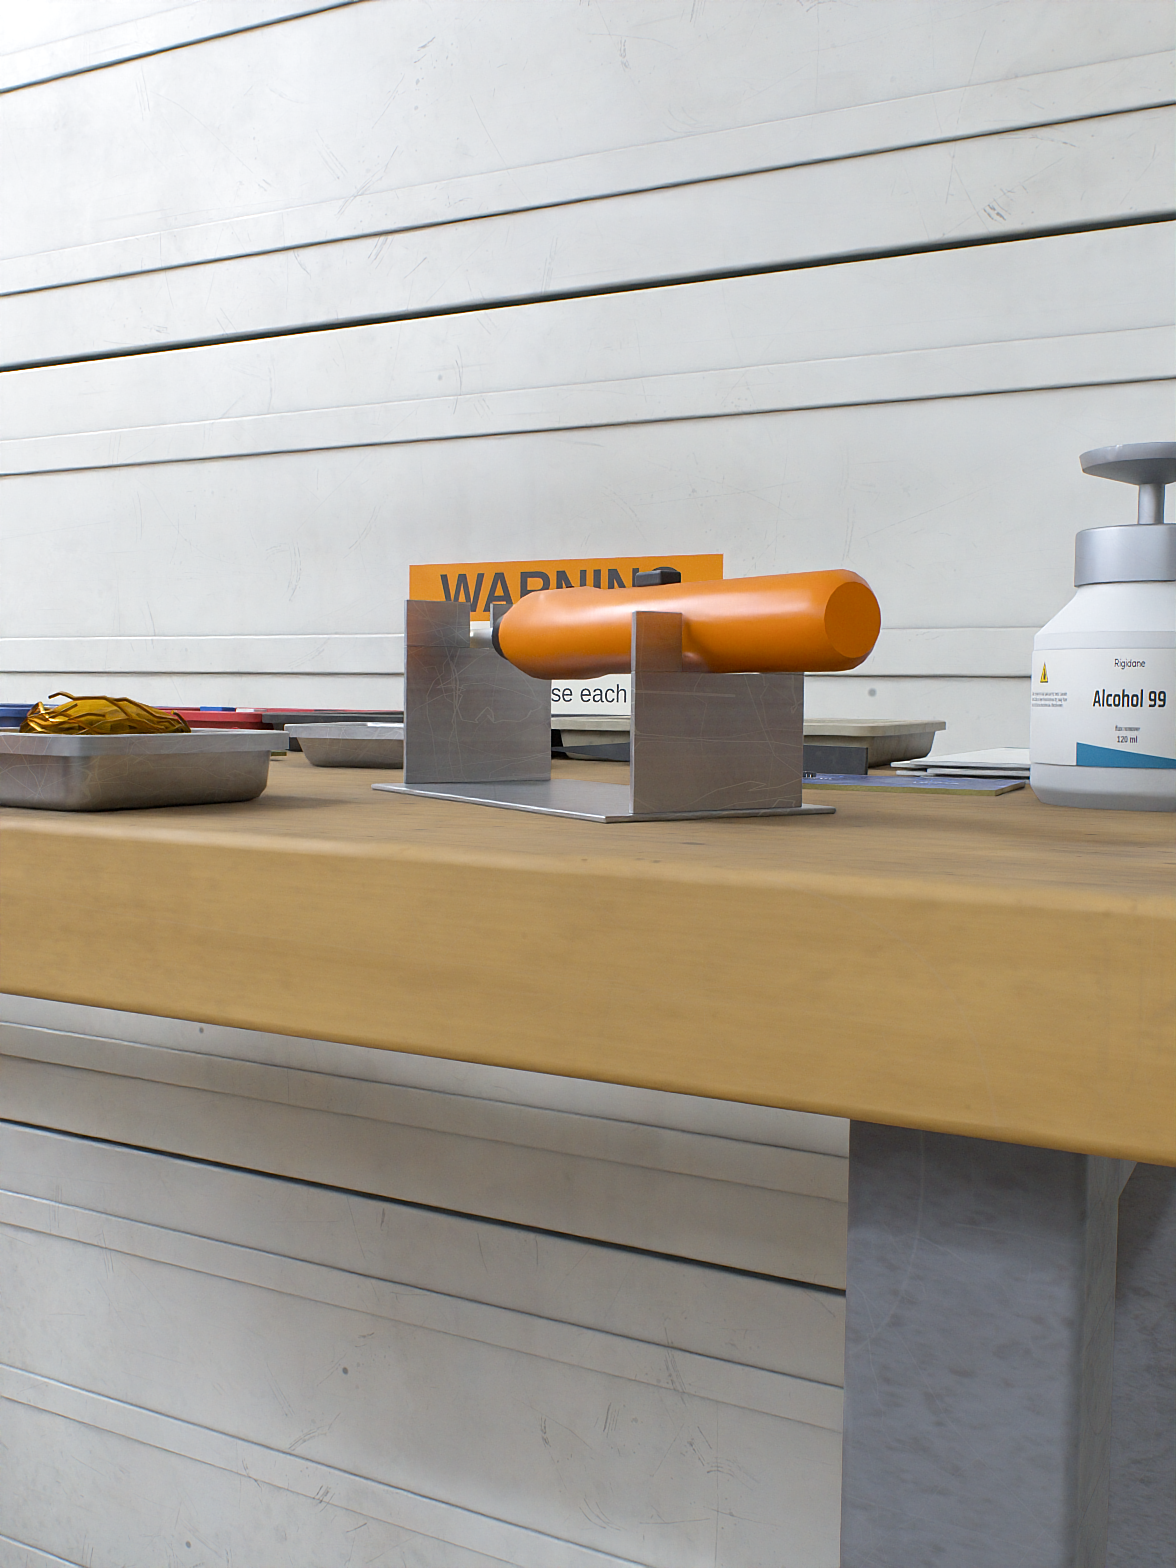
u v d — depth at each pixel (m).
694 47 0.785
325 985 0.258
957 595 0.735
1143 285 0.688
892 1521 0.256
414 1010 0.249
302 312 0.914
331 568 0.913
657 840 0.260
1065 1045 0.200
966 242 0.729
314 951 0.258
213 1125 0.981
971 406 0.727
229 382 0.943
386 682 0.898
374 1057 0.917
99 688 1.009
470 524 0.865
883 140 0.738
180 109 0.951
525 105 0.834
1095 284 0.698
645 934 0.228
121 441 0.985
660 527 0.809
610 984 0.231
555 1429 0.869
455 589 0.867
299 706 0.930
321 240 0.901
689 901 0.224
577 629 0.338
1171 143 0.679
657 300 0.803
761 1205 0.801
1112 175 0.692
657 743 0.301
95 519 1.003
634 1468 0.846
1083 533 0.358
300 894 0.259
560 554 0.838
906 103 0.732
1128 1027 0.196
